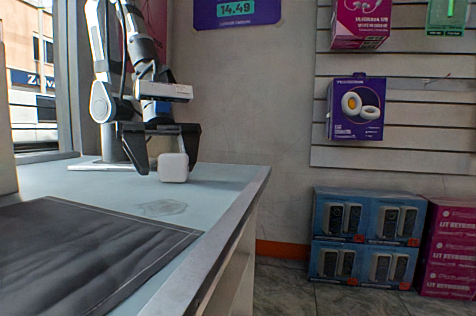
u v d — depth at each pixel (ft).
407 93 2.779
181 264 0.455
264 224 3.516
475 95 2.603
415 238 2.588
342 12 2.392
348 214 2.710
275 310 2.432
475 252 2.391
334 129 2.603
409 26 2.658
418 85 2.728
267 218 3.492
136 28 1.394
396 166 2.935
